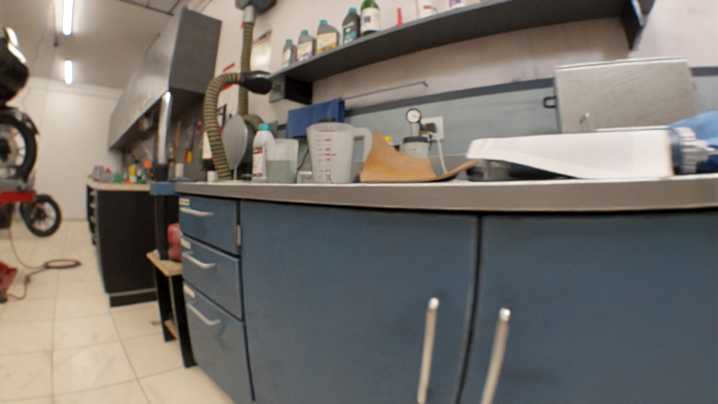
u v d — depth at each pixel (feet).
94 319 4.068
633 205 0.676
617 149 0.819
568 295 0.847
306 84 4.637
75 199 14.770
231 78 4.416
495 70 2.813
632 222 0.710
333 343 1.604
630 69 1.272
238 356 2.361
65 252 7.824
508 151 1.130
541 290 0.923
